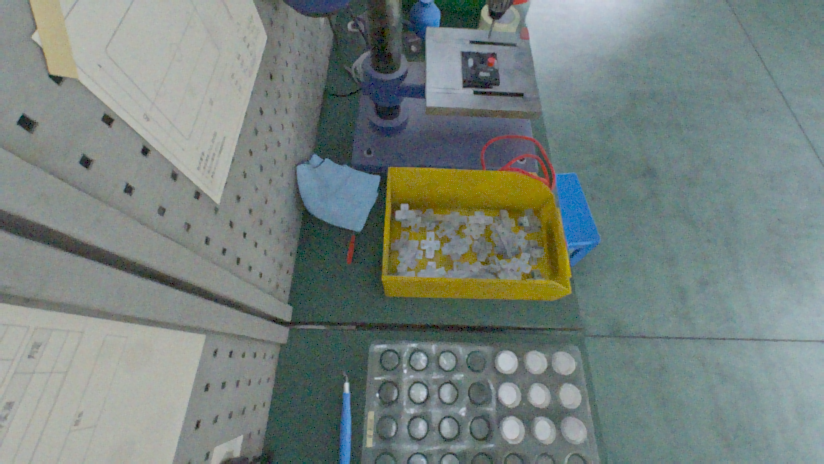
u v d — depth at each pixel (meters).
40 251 0.185
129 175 0.257
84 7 0.216
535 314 0.643
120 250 0.237
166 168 0.296
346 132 0.798
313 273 0.653
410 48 0.899
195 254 0.323
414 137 0.758
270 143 0.522
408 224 0.677
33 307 0.193
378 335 0.612
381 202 0.725
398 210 0.715
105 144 0.235
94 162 0.227
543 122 0.843
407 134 0.760
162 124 0.288
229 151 0.399
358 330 0.614
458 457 0.541
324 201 0.684
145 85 0.268
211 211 0.368
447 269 0.667
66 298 0.200
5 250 0.169
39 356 0.196
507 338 0.622
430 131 0.767
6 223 0.186
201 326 0.338
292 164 0.628
